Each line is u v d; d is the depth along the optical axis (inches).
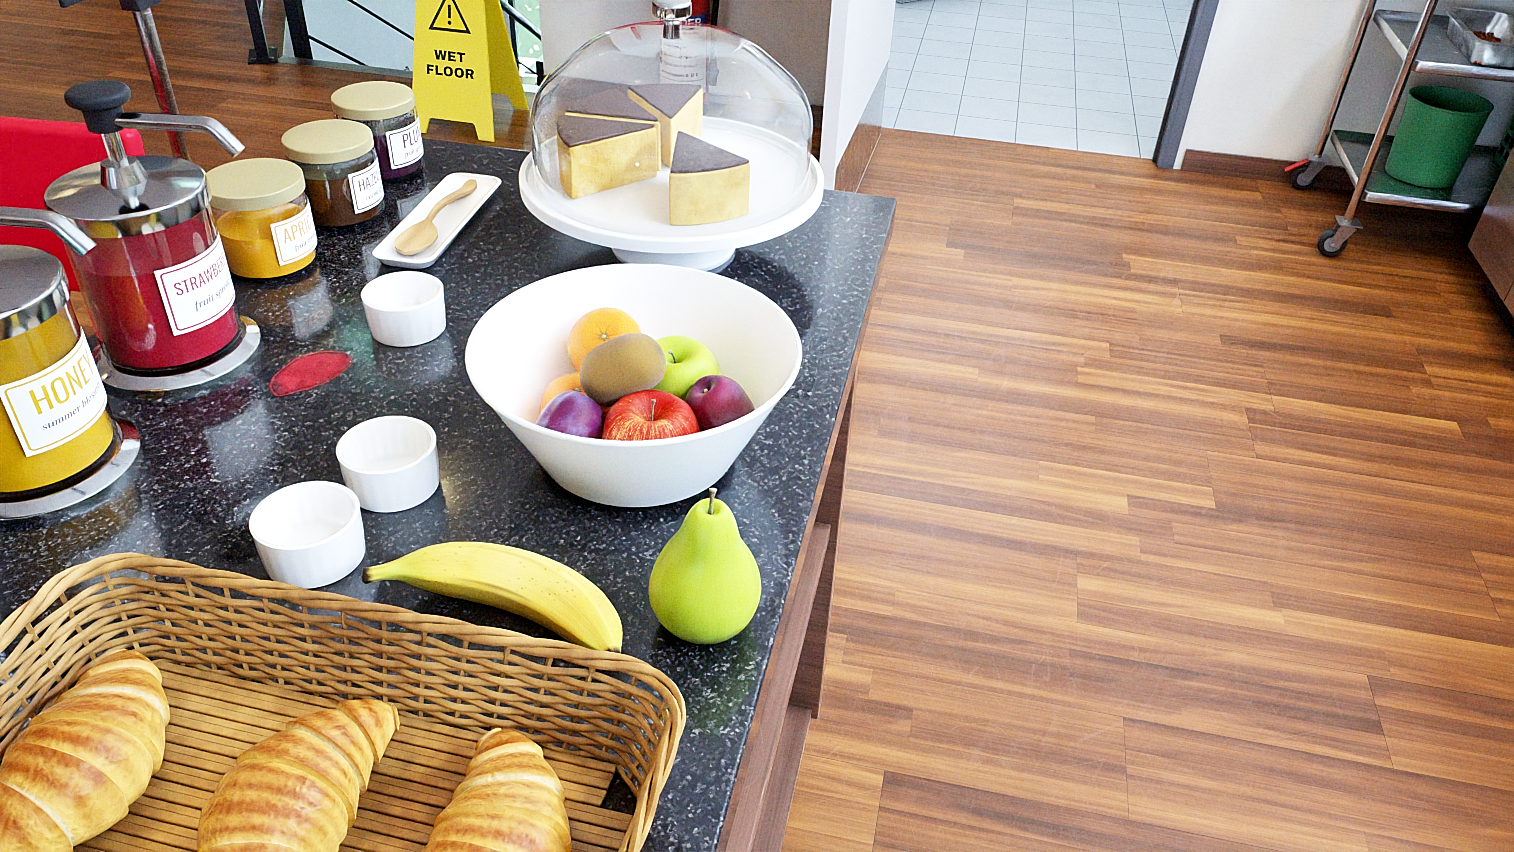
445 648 23.85
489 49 142.32
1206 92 134.66
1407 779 67.70
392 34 428.99
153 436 32.70
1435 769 68.37
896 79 163.07
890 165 138.23
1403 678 74.17
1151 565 82.05
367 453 31.60
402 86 46.80
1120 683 72.92
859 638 75.23
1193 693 72.47
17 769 21.07
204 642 25.30
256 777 20.93
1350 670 74.56
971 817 64.46
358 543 28.49
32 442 28.87
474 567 27.01
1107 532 84.80
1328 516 87.28
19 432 28.56
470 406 34.47
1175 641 76.08
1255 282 117.47
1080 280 116.41
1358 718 71.33
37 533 29.26
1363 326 110.98
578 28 146.90
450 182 46.38
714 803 23.50
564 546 29.61
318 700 25.02
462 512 30.54
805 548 31.50
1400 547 84.66
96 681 22.83
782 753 62.19
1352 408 99.36
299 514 29.39
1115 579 80.72
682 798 23.57
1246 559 82.95
